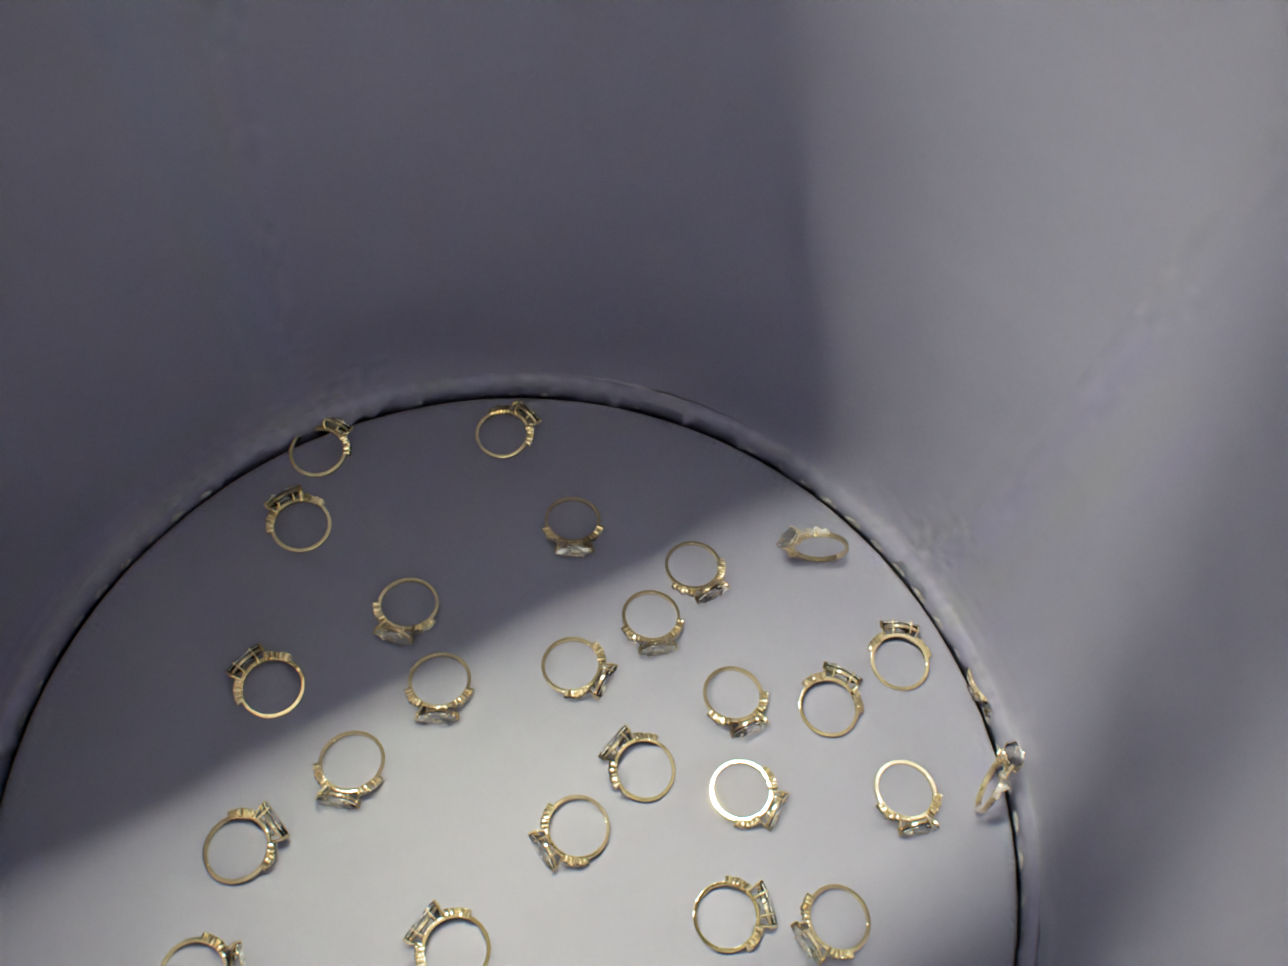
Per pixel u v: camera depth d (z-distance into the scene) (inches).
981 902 13.44
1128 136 10.04
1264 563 10.05
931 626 15.25
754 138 12.51
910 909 13.32
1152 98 9.68
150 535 14.72
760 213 13.31
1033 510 13.17
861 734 14.36
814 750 14.19
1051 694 13.62
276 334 14.32
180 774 13.26
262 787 13.28
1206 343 10.23
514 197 13.70
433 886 12.91
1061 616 13.20
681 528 15.64
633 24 11.71
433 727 13.85
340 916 12.65
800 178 12.69
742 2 11.27
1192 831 10.79
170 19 10.49
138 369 13.19
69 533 13.64
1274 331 9.53
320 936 12.52
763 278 14.09
